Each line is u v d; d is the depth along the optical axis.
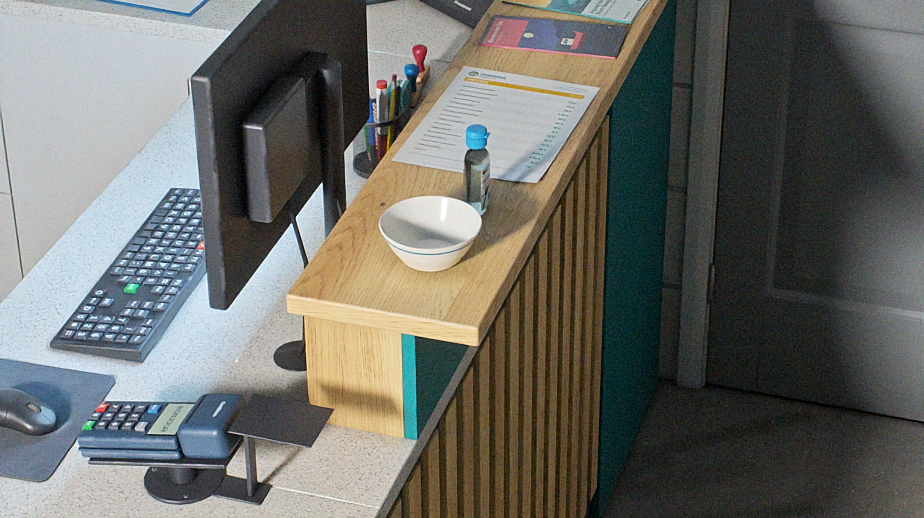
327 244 2.706
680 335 4.304
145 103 3.860
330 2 2.882
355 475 2.629
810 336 4.228
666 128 4.027
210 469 2.631
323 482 2.617
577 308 3.500
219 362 2.837
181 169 3.278
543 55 3.154
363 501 2.585
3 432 2.702
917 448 4.186
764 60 3.954
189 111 3.438
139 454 2.569
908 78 3.887
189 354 2.854
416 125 2.973
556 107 3.012
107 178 3.975
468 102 3.029
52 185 4.025
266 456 2.663
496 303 2.610
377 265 2.663
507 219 2.755
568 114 2.994
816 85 3.951
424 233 2.707
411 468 2.681
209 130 2.557
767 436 4.222
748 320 4.254
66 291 2.988
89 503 2.586
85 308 2.919
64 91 3.903
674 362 4.360
